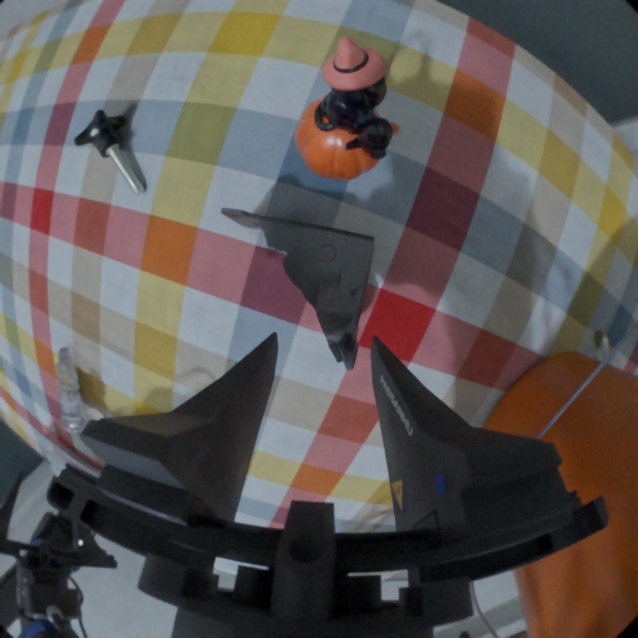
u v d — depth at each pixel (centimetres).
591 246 16.4
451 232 17.5
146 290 20.1
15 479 74.0
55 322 21.9
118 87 14.3
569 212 15.9
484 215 16.9
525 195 16.0
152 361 22.2
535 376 18.9
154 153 16.5
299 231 12.8
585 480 8.9
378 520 28.3
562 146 14.1
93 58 12.9
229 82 14.7
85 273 19.9
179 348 21.6
